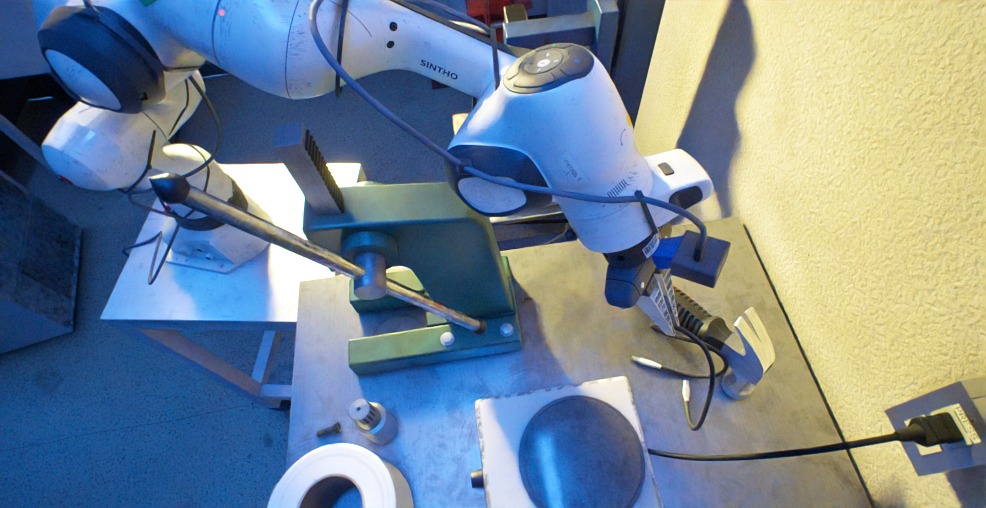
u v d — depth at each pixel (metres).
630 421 0.673
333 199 0.503
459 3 2.360
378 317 0.819
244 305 0.974
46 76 2.294
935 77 0.492
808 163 0.697
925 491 0.578
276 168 1.145
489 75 0.508
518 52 0.502
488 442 0.667
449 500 0.680
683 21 1.014
